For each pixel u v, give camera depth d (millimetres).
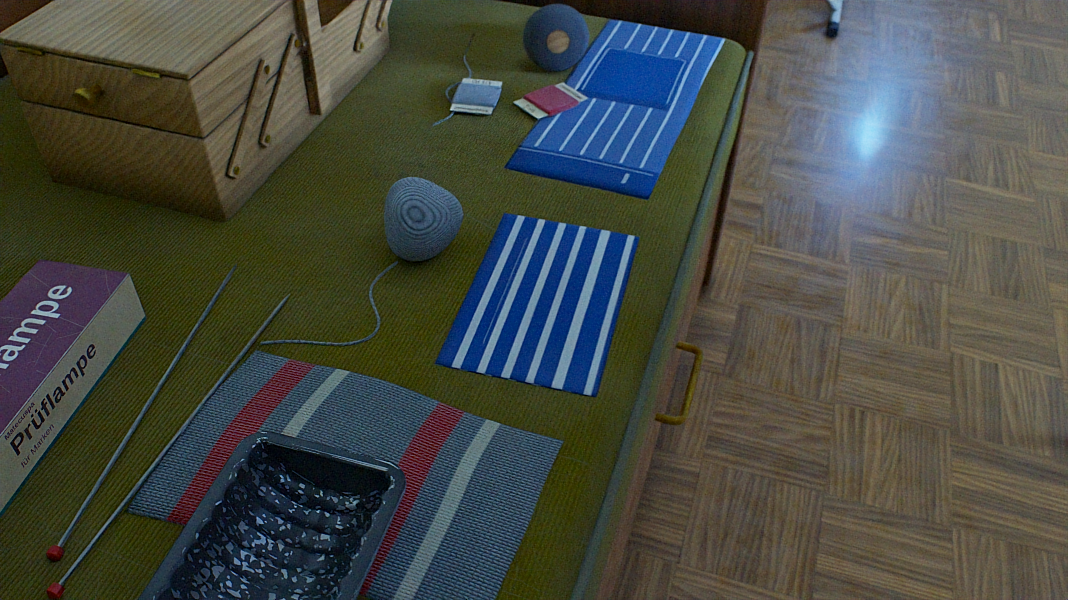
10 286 758
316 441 642
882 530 1107
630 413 689
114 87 758
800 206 1595
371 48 1028
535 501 609
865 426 1228
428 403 671
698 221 861
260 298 754
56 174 859
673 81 1030
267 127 846
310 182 876
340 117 964
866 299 1419
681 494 1141
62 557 571
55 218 827
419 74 1035
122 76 747
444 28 1121
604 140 937
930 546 1091
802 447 1200
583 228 828
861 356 1326
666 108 986
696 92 1013
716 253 1384
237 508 570
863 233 1542
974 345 1348
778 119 1809
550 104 975
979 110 1855
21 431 599
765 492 1146
